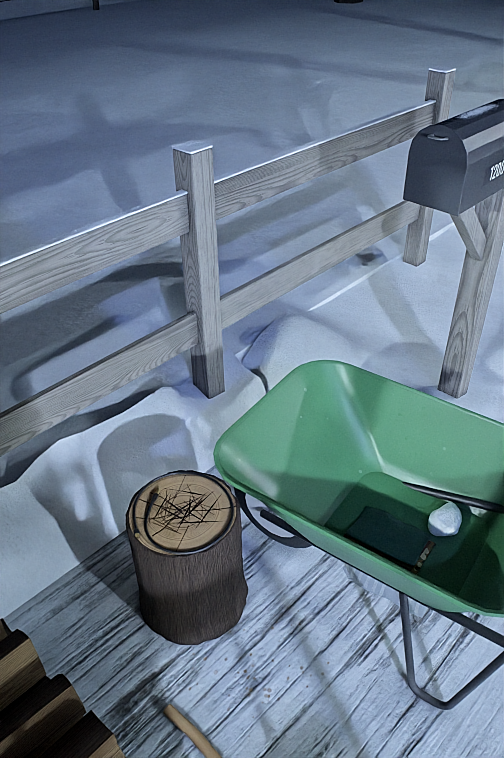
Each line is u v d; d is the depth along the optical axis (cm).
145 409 233.5
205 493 176.5
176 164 193.1
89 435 220.0
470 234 188.4
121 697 170.5
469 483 178.8
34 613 191.1
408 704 167.9
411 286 315.9
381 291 311.9
